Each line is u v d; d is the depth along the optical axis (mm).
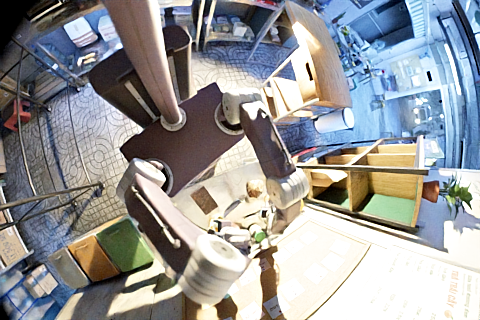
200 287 139
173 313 387
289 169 318
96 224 854
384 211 578
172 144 395
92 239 503
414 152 603
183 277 147
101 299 387
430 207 424
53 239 508
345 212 768
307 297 370
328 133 2278
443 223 303
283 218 369
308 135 2038
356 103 2842
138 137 340
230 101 329
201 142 439
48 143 480
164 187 394
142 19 55
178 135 401
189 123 413
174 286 551
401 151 690
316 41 734
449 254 193
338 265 446
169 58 185
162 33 157
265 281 496
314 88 787
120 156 977
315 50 729
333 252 521
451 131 1705
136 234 671
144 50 91
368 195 781
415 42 1389
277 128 1767
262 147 318
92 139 797
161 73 149
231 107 338
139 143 343
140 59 100
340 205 817
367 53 2277
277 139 326
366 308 244
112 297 426
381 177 689
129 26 53
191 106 409
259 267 583
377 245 450
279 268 545
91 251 490
